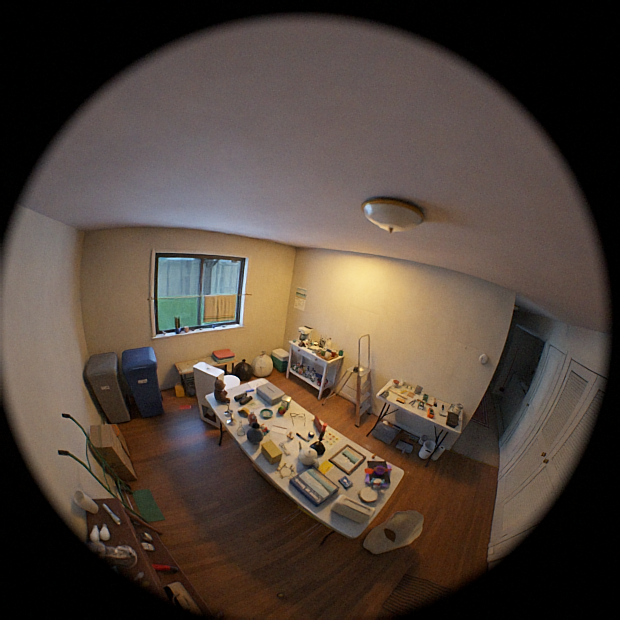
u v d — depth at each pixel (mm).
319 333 3602
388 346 2722
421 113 149
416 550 545
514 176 124
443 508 1018
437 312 2187
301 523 1149
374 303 2816
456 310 2001
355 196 763
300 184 730
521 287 1004
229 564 485
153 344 2336
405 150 320
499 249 637
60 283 640
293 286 3939
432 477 1584
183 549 457
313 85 151
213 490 1330
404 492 1457
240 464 1754
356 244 2165
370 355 2938
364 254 2826
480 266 1197
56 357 528
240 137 368
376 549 660
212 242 2578
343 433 2477
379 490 992
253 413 1533
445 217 651
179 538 573
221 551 624
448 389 2107
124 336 1966
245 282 3213
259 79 125
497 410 2722
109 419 1428
